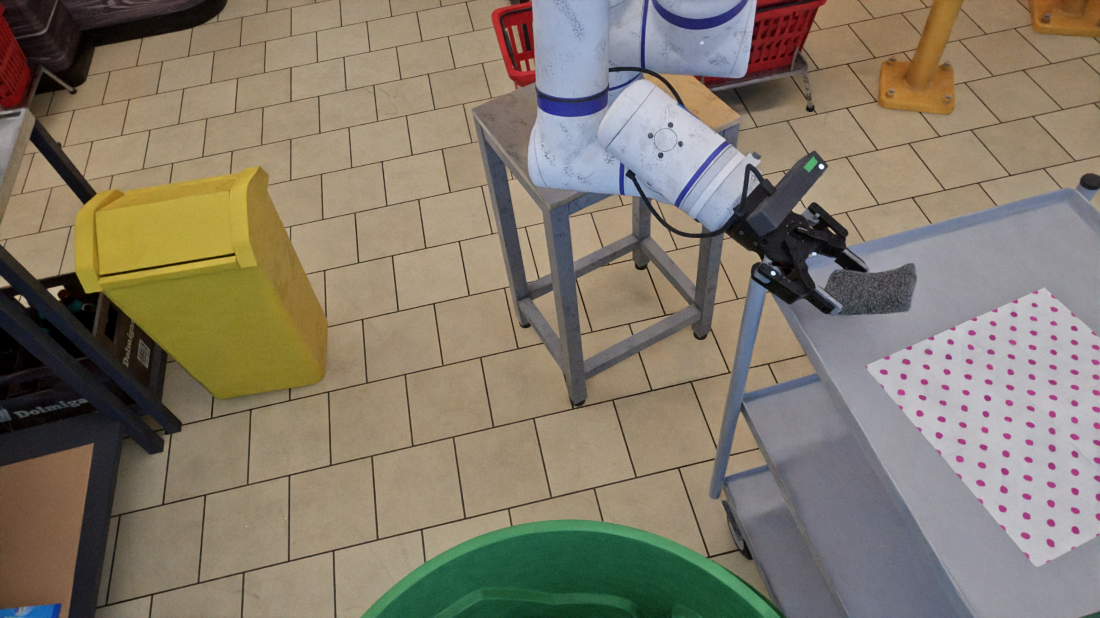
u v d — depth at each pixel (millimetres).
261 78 2902
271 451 1914
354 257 2294
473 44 2918
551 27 928
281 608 1673
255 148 2650
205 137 2712
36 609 1524
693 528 1701
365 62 2908
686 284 1948
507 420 1908
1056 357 896
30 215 2537
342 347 2092
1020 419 851
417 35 2988
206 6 3152
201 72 2961
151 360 2067
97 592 1561
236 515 1816
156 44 3110
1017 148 2329
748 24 1188
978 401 871
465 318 2116
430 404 1957
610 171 1031
